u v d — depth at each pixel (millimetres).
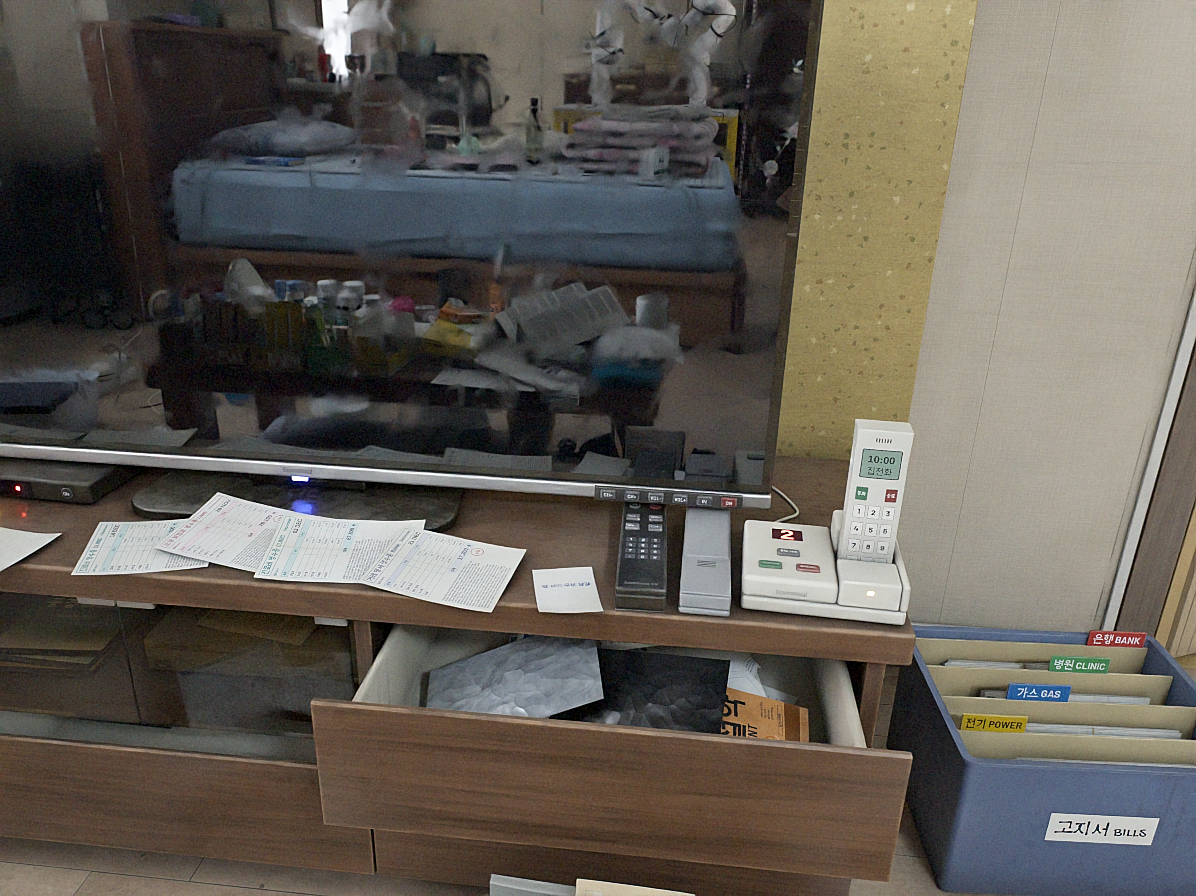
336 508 1026
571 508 1069
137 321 996
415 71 869
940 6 1032
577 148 880
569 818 847
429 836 1033
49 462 1079
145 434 1047
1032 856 1084
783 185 873
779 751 794
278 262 954
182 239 956
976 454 1380
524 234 916
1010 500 1402
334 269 950
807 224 1136
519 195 902
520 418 991
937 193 1107
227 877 1105
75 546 960
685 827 837
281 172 918
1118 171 1214
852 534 879
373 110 887
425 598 881
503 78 863
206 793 1044
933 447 1383
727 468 987
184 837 1074
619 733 805
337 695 1065
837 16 1047
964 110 1206
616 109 863
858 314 1171
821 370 1203
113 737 1236
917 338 1174
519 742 820
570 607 874
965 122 1211
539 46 850
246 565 926
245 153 915
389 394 997
